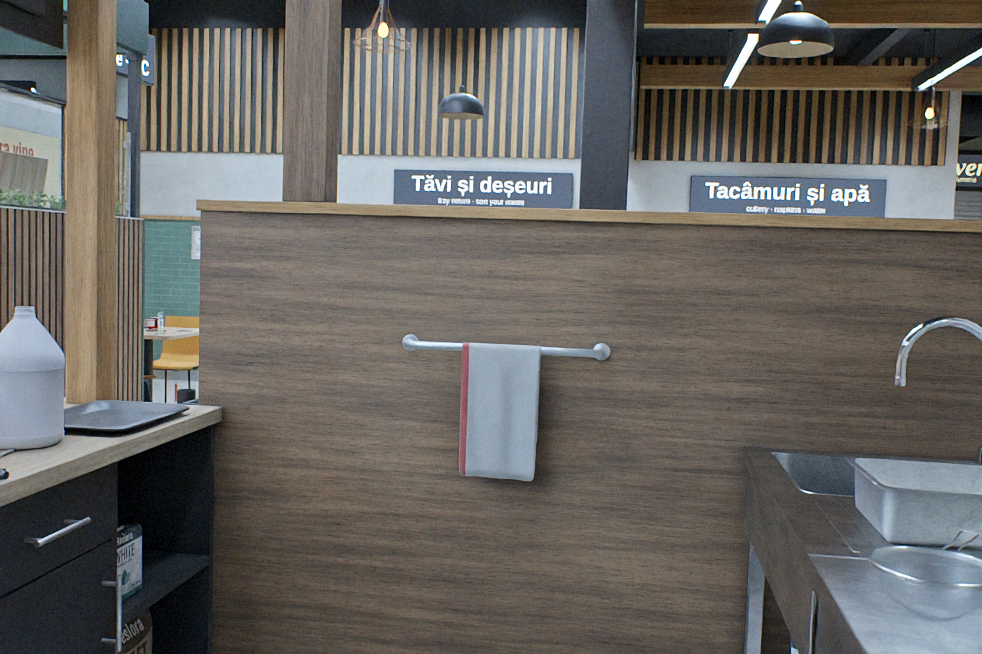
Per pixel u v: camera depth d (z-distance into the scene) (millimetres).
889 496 1561
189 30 9381
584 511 2458
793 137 8599
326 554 2571
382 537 2544
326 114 2488
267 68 9288
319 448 2555
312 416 2552
